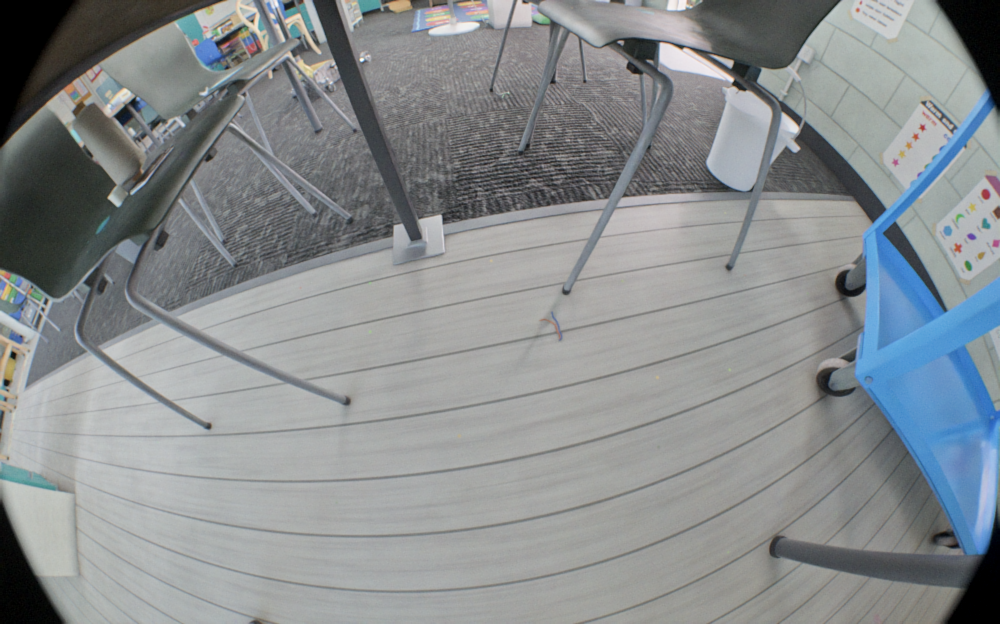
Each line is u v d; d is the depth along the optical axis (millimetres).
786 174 765
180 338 581
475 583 359
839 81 570
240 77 389
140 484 385
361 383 512
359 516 407
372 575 361
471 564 373
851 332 486
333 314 581
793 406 434
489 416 479
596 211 668
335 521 401
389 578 360
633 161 342
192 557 329
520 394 493
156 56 295
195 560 327
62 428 412
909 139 374
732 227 641
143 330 606
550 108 913
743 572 315
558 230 645
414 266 622
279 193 810
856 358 321
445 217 681
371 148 416
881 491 300
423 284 600
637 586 337
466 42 1426
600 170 739
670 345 514
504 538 391
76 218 167
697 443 432
